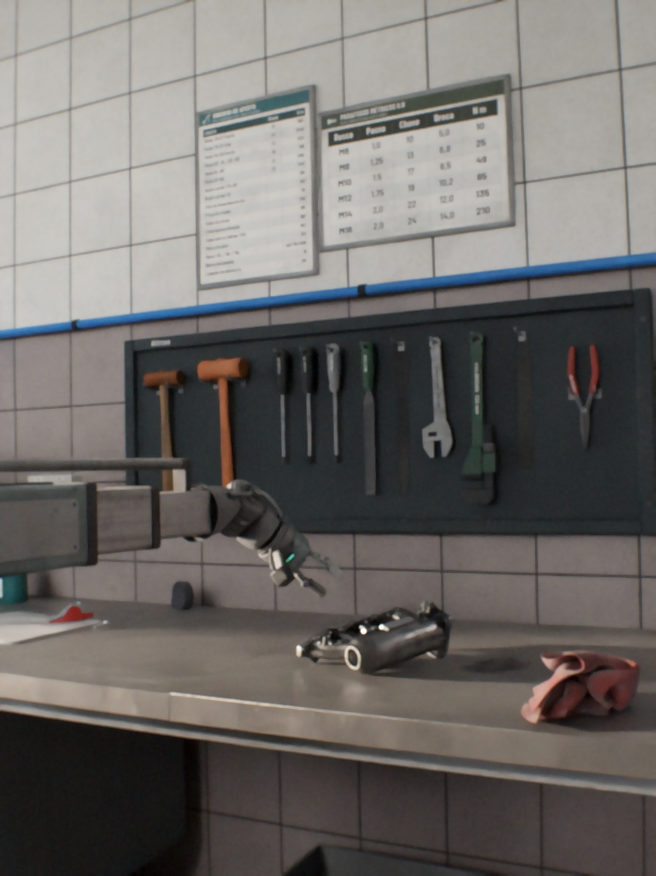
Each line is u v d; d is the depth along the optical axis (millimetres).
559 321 1692
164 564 2101
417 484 1812
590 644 1488
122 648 1545
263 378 1973
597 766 973
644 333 1610
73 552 935
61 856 1596
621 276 1658
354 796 1879
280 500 1950
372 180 1873
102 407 2190
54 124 2278
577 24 1698
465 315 1759
